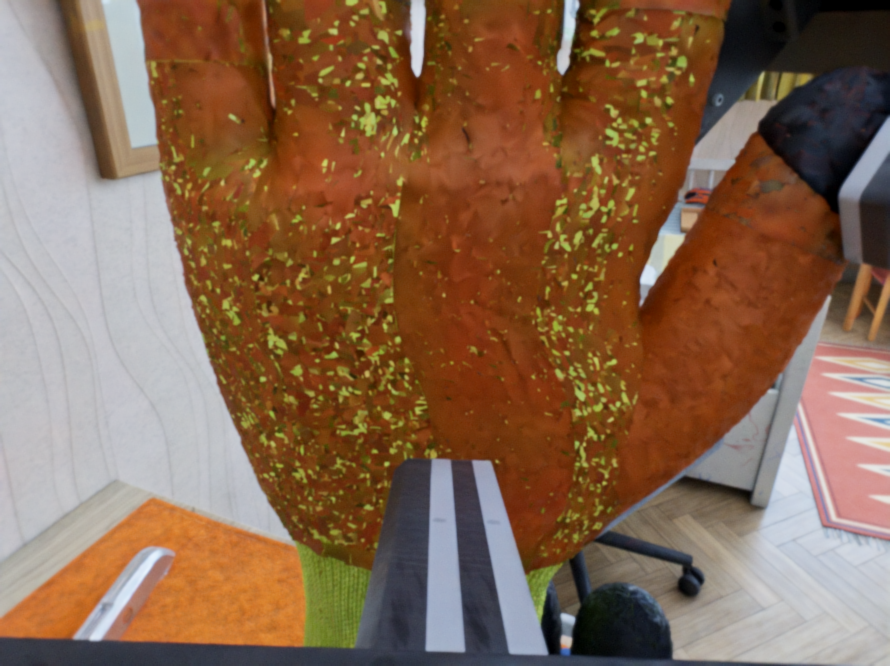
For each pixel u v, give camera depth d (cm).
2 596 47.6
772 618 126.9
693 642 122.3
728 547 145.2
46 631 44.0
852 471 168.8
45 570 49.9
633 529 151.6
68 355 54.3
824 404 200.6
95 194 54.3
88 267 54.8
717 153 305.1
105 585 47.8
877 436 183.5
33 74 47.7
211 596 46.5
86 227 54.0
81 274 54.2
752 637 123.0
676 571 139.0
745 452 153.9
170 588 47.3
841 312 270.3
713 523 152.7
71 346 54.4
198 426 71.4
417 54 110.2
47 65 48.6
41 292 51.0
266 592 46.7
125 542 52.0
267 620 44.4
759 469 153.5
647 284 144.9
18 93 46.9
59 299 52.6
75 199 52.6
